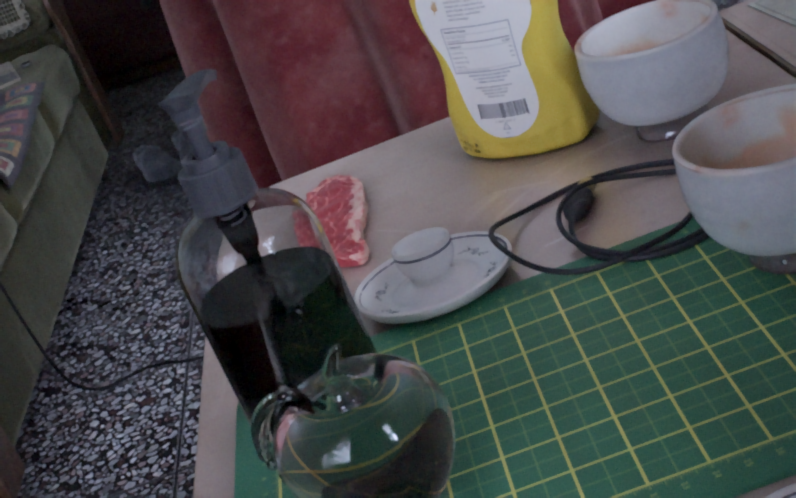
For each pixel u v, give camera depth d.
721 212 0.564
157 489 2.099
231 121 2.626
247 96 2.594
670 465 0.499
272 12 2.336
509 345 0.621
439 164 0.870
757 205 0.551
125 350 2.629
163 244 3.096
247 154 2.657
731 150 0.624
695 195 0.573
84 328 2.808
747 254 0.582
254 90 2.436
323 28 2.357
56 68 3.338
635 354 0.576
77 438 2.359
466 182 0.826
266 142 2.504
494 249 0.708
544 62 0.790
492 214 0.768
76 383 2.458
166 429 2.269
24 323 2.367
